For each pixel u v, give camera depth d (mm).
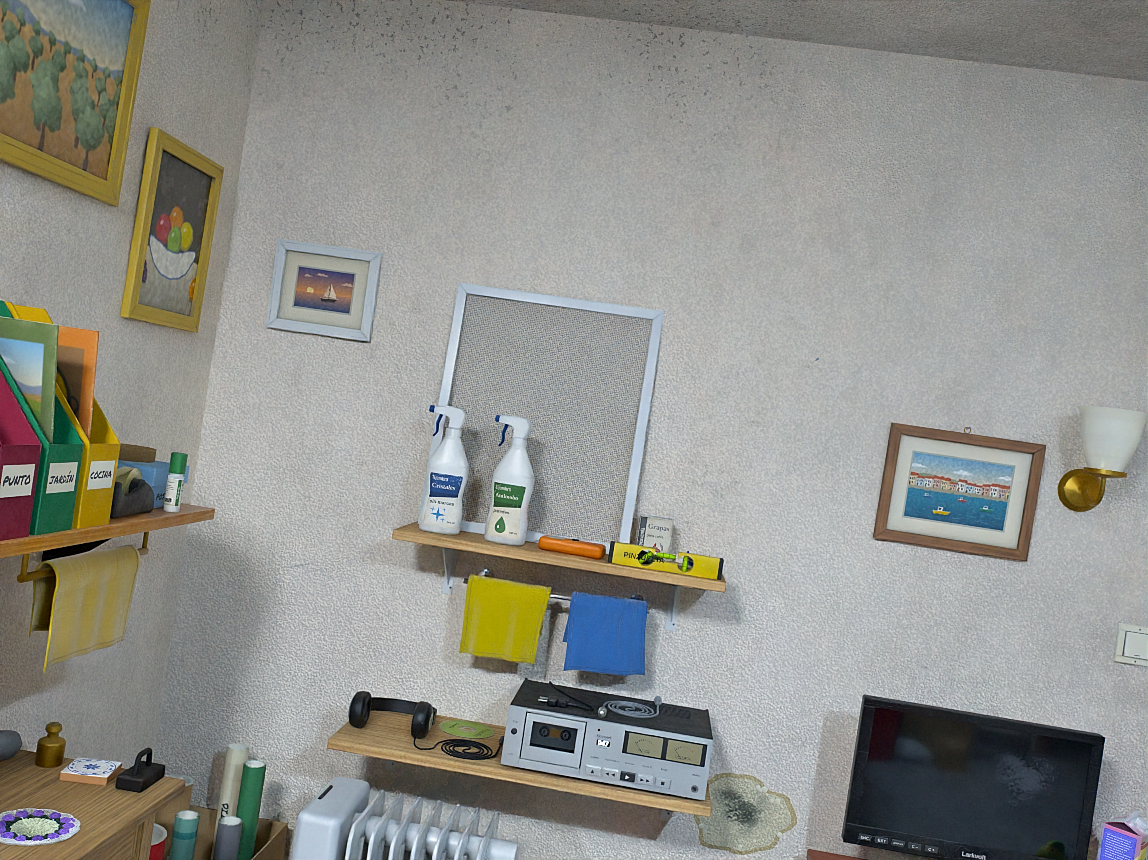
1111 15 1978
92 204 1863
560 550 2187
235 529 2429
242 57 2361
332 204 2413
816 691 2314
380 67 2405
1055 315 2275
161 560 2333
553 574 2365
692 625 2338
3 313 1487
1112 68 2219
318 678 2410
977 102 2291
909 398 2300
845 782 2307
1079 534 2268
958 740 2088
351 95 2411
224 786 2305
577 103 2366
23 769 1687
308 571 2413
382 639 2398
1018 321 2281
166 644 2421
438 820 2173
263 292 2426
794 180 2324
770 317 2327
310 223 2417
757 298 2329
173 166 2100
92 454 1505
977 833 2084
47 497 1410
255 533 2425
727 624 2331
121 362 2040
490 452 2379
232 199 2418
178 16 2059
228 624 2429
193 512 1842
